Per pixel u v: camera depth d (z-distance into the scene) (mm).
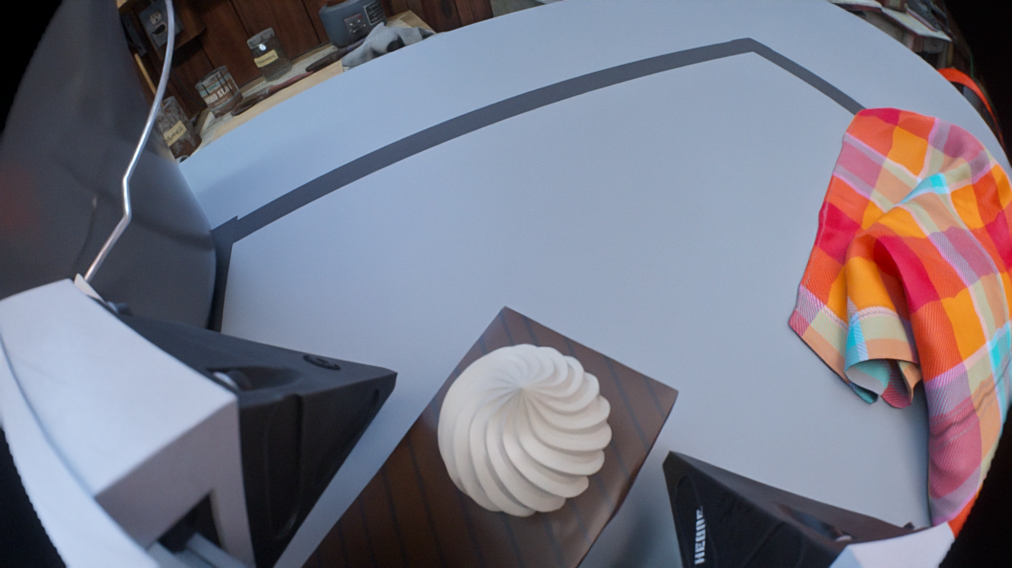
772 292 139
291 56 957
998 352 63
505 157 218
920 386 97
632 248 165
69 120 73
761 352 126
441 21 1060
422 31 635
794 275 140
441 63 324
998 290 75
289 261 202
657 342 138
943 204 119
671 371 130
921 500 72
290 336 170
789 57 253
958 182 114
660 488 108
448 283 172
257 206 245
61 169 74
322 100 334
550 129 227
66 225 80
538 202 191
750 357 126
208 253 181
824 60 247
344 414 68
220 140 351
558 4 385
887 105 200
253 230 228
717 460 109
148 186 129
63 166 75
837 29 294
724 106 217
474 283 169
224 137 352
